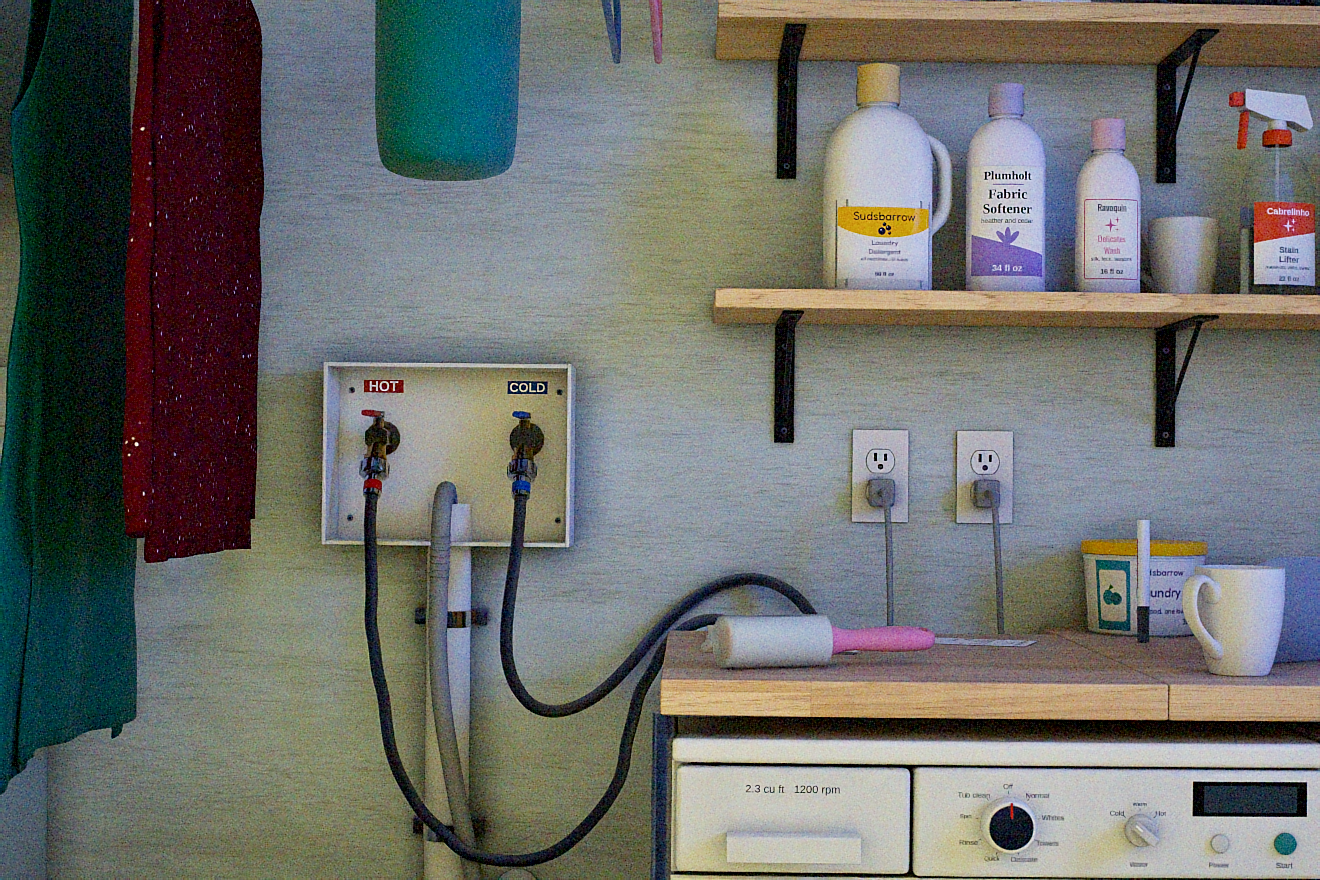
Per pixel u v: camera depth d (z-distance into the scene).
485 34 2.135
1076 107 2.478
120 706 2.339
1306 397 2.468
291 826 2.477
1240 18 2.237
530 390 2.478
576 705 2.371
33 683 2.028
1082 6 2.240
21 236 2.014
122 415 2.343
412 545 2.481
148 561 1.975
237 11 2.288
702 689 1.794
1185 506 2.468
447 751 2.356
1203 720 1.789
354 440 2.480
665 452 2.478
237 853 2.477
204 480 2.173
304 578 2.482
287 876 2.476
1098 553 2.340
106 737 2.483
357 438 2.480
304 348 2.487
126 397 1.952
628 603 2.476
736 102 2.485
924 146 2.295
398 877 2.474
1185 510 2.468
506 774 2.474
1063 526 2.469
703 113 2.485
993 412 2.473
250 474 2.383
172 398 2.063
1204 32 2.269
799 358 2.478
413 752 2.476
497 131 2.147
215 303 2.204
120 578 2.334
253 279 2.400
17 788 2.368
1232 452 2.468
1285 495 2.466
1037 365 2.473
